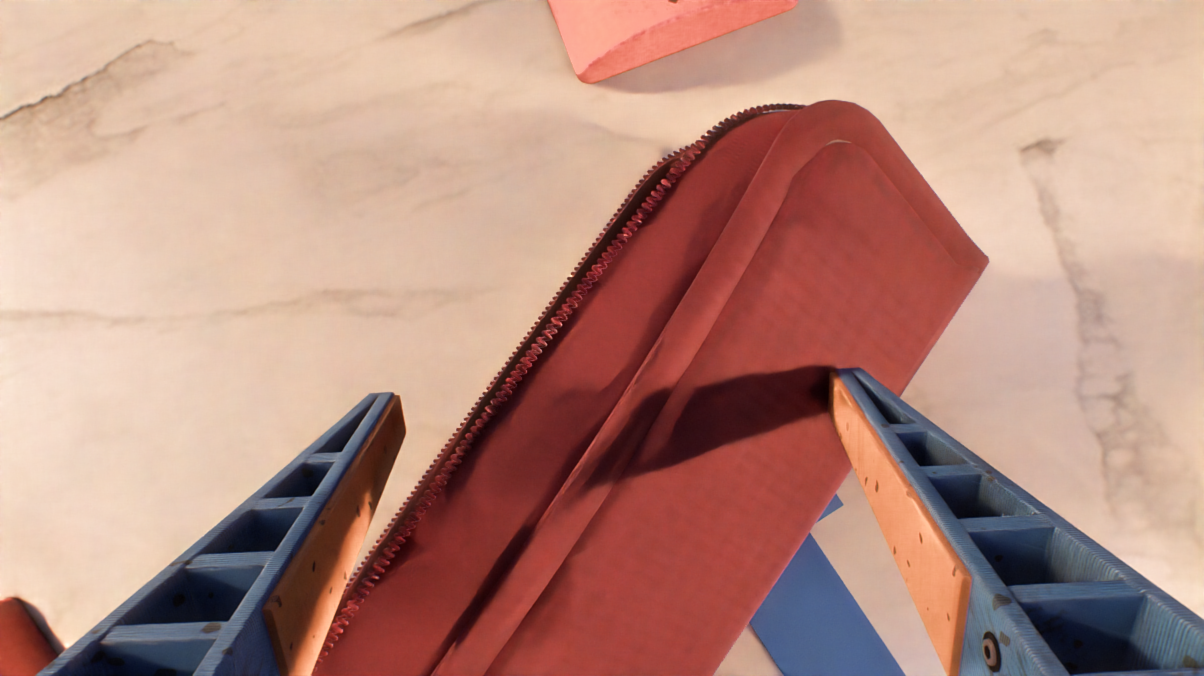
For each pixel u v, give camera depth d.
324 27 0.184
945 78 0.174
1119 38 0.174
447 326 0.173
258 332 0.175
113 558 0.170
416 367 0.172
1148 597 0.077
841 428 0.128
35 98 0.186
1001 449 0.163
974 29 0.176
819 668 0.159
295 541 0.095
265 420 0.172
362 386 0.172
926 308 0.142
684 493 0.127
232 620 0.082
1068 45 0.174
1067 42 0.174
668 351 0.120
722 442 0.128
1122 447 0.162
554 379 0.119
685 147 0.164
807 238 0.127
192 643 0.080
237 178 0.180
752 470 0.133
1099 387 0.164
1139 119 0.171
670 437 0.123
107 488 0.172
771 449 0.134
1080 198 0.169
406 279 0.175
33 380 0.176
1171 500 0.160
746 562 0.137
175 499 0.171
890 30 0.177
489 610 0.116
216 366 0.175
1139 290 0.166
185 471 0.172
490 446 0.118
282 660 0.087
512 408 0.119
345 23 0.184
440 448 0.170
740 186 0.123
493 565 0.117
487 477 0.118
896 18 0.177
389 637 0.114
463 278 0.174
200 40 0.185
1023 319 0.167
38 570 0.171
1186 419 0.162
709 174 0.124
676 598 0.132
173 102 0.184
